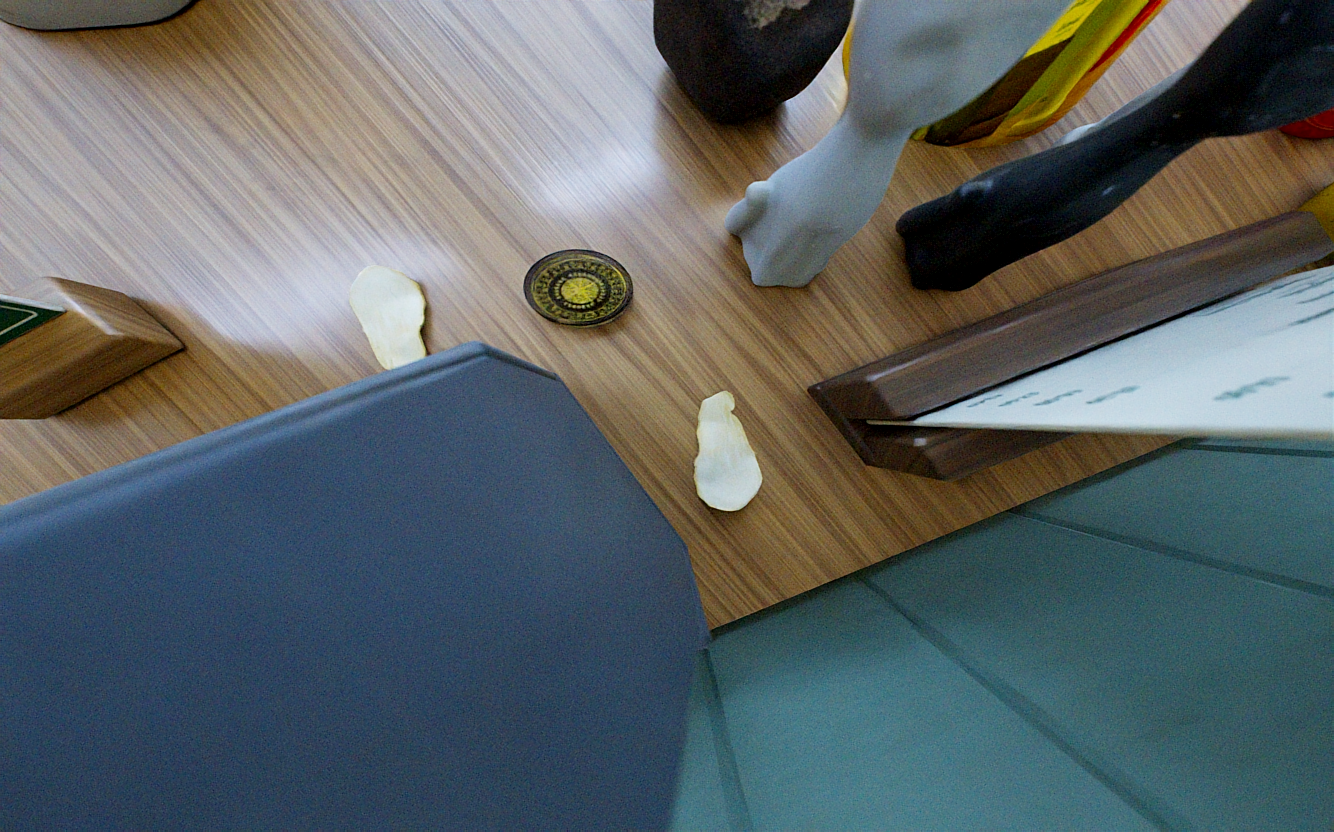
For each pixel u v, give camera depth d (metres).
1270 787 0.082
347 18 0.144
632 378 0.153
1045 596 0.150
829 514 0.158
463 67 0.146
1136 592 0.136
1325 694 0.092
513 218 0.149
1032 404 0.091
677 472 0.156
